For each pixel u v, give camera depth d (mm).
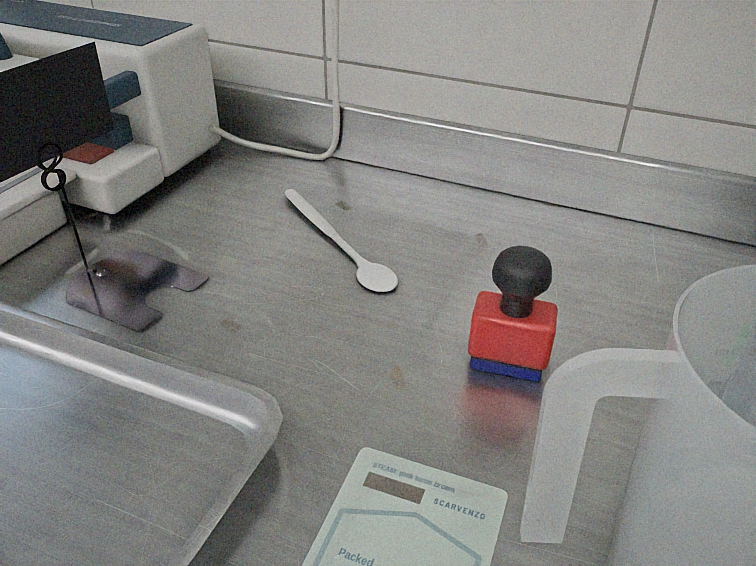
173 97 637
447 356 471
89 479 383
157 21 655
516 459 399
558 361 468
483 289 534
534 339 426
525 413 428
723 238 595
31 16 665
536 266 404
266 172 694
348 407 431
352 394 440
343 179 683
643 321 504
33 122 472
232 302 518
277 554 348
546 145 616
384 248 581
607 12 551
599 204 626
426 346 479
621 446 407
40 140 481
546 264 407
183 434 411
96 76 509
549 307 436
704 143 576
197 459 395
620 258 572
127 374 446
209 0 700
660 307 518
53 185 569
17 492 376
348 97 695
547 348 428
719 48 532
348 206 639
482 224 615
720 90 548
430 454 401
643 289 537
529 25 582
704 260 571
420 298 524
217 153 729
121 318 499
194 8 713
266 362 464
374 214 627
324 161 716
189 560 322
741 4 510
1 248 548
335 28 636
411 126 663
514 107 628
